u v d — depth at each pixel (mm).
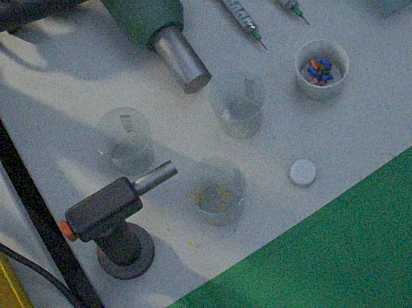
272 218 775
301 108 825
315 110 822
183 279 755
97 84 858
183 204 789
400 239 752
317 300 734
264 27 872
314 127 814
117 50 875
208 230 775
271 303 735
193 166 806
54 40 888
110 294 754
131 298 750
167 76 855
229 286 746
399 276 736
